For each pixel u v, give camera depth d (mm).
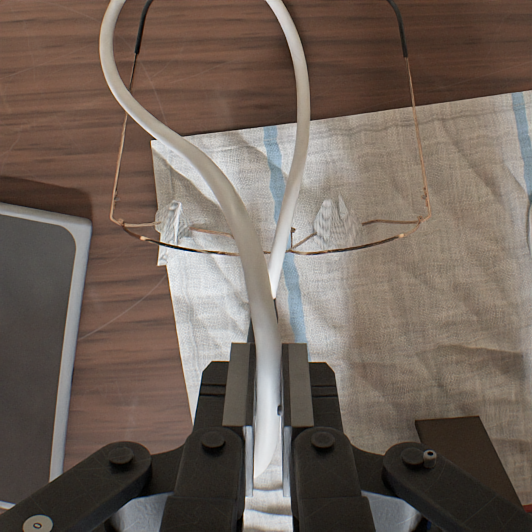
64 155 321
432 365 330
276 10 339
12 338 296
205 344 317
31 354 297
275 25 344
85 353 309
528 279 344
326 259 330
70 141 322
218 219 326
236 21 342
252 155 333
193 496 108
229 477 114
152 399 311
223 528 96
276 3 339
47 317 301
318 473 117
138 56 332
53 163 319
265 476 312
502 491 272
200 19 339
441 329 333
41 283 302
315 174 336
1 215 304
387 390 326
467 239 342
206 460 118
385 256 335
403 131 344
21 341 297
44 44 326
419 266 336
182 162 327
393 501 118
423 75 352
